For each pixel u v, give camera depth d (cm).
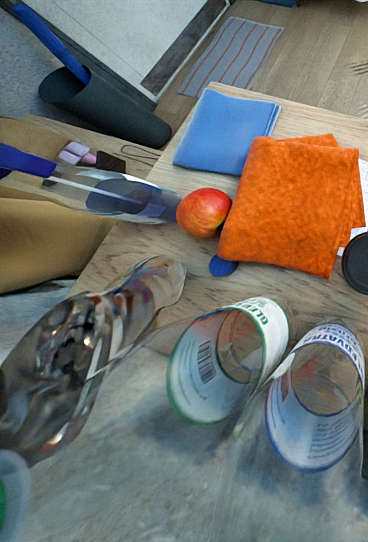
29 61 96.9
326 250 36.3
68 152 82.3
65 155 81.9
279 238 35.7
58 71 102.8
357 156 40.6
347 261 27.2
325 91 155.1
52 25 99.5
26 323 30.8
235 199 35.2
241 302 27.3
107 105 107.4
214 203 34.1
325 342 23.3
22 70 95.7
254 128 44.6
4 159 19.8
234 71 160.1
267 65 163.2
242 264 37.0
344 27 177.8
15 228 35.1
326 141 43.4
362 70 162.1
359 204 39.7
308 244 36.0
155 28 138.7
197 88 154.4
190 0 154.3
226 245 33.5
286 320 30.4
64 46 96.4
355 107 150.6
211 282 36.1
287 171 38.8
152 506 16.4
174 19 147.7
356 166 40.3
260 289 35.7
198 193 34.3
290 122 46.9
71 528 14.3
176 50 153.7
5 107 94.0
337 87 156.4
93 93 101.5
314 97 153.3
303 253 36.0
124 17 123.3
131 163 87.0
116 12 119.7
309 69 162.1
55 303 37.4
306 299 35.3
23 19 86.1
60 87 105.4
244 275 36.4
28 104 99.5
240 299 35.2
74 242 41.5
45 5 97.2
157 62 144.4
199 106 44.9
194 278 36.2
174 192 38.4
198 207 33.1
